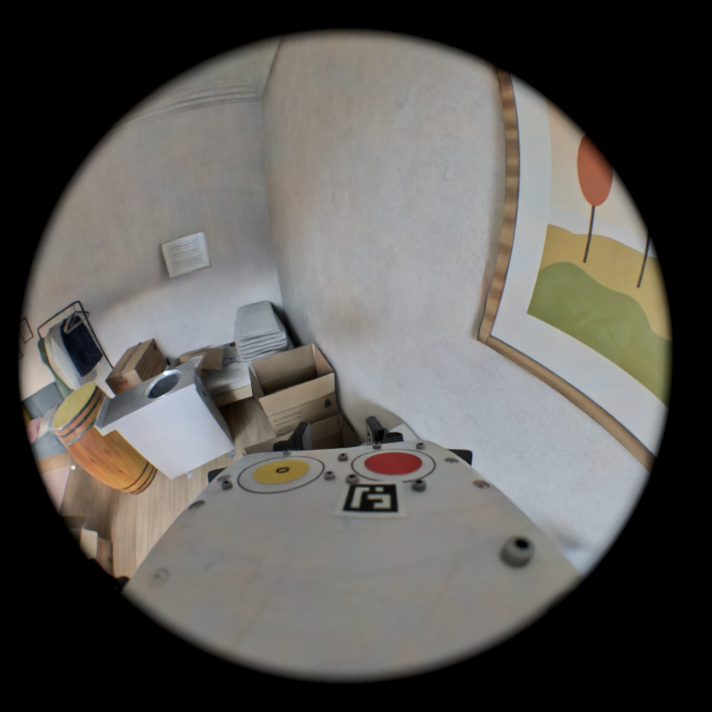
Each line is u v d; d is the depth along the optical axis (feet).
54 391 2.889
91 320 3.929
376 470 0.193
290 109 1.913
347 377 3.202
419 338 1.469
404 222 1.198
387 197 1.230
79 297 3.303
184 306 5.882
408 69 0.453
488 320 0.866
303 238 3.201
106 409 2.473
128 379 3.861
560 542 0.499
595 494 0.387
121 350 5.105
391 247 1.412
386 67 0.525
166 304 5.488
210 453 4.046
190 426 3.472
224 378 5.377
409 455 0.227
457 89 0.387
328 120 1.341
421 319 1.389
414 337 1.518
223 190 4.611
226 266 6.001
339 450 0.280
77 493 2.150
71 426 1.695
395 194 1.152
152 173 3.060
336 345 3.235
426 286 1.245
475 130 0.492
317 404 3.650
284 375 4.190
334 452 0.269
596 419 0.422
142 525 2.502
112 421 2.262
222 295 6.427
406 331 1.586
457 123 0.534
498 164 0.516
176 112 2.133
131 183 2.814
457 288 1.031
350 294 2.276
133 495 3.060
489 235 0.738
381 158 1.089
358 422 3.368
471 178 0.668
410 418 1.877
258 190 5.132
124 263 3.992
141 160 2.567
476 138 0.517
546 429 0.693
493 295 0.799
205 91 2.006
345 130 1.231
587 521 0.381
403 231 1.241
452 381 1.273
